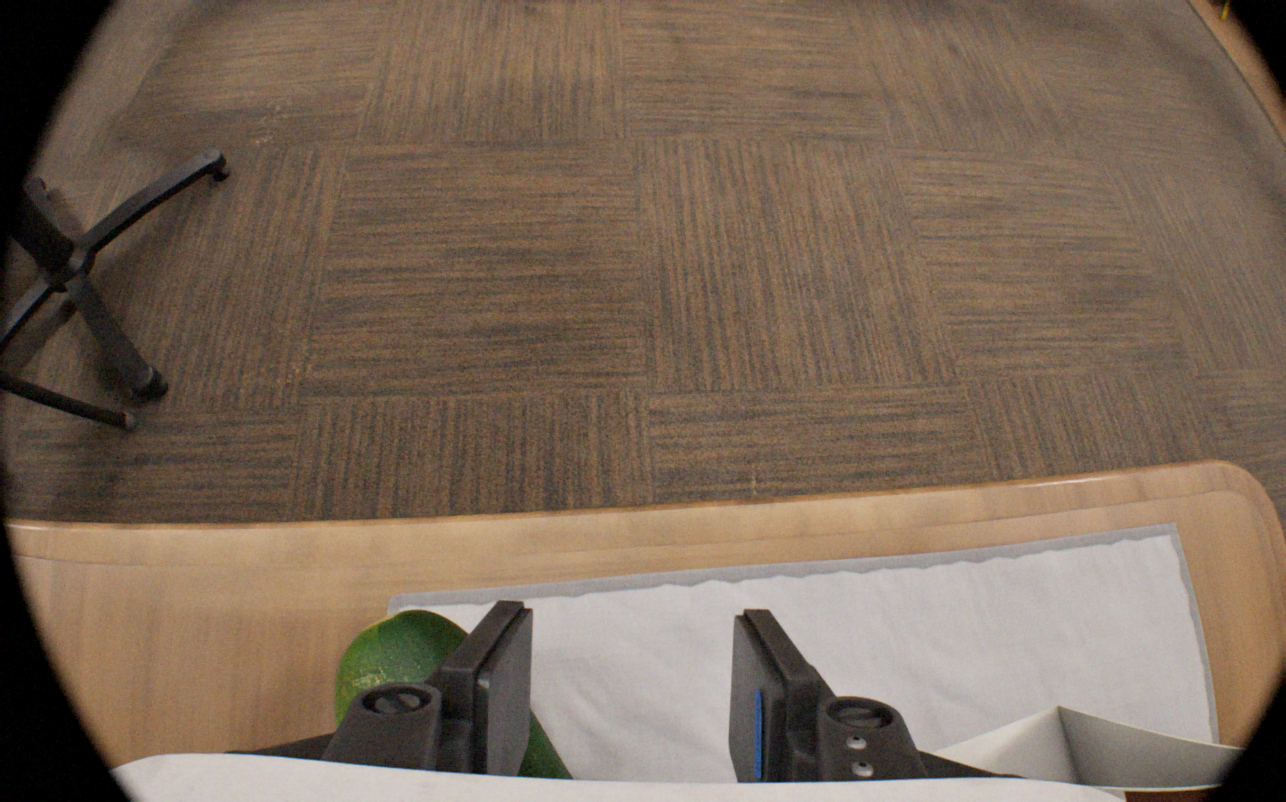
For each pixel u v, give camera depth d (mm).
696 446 1023
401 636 155
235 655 189
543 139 1268
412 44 1361
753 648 102
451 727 81
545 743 161
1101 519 239
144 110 1227
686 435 1030
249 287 1067
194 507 901
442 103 1288
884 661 209
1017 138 1421
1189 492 248
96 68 1283
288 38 1346
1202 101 1626
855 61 1472
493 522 218
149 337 1008
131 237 1088
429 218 1161
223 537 205
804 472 1022
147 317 1023
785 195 1265
